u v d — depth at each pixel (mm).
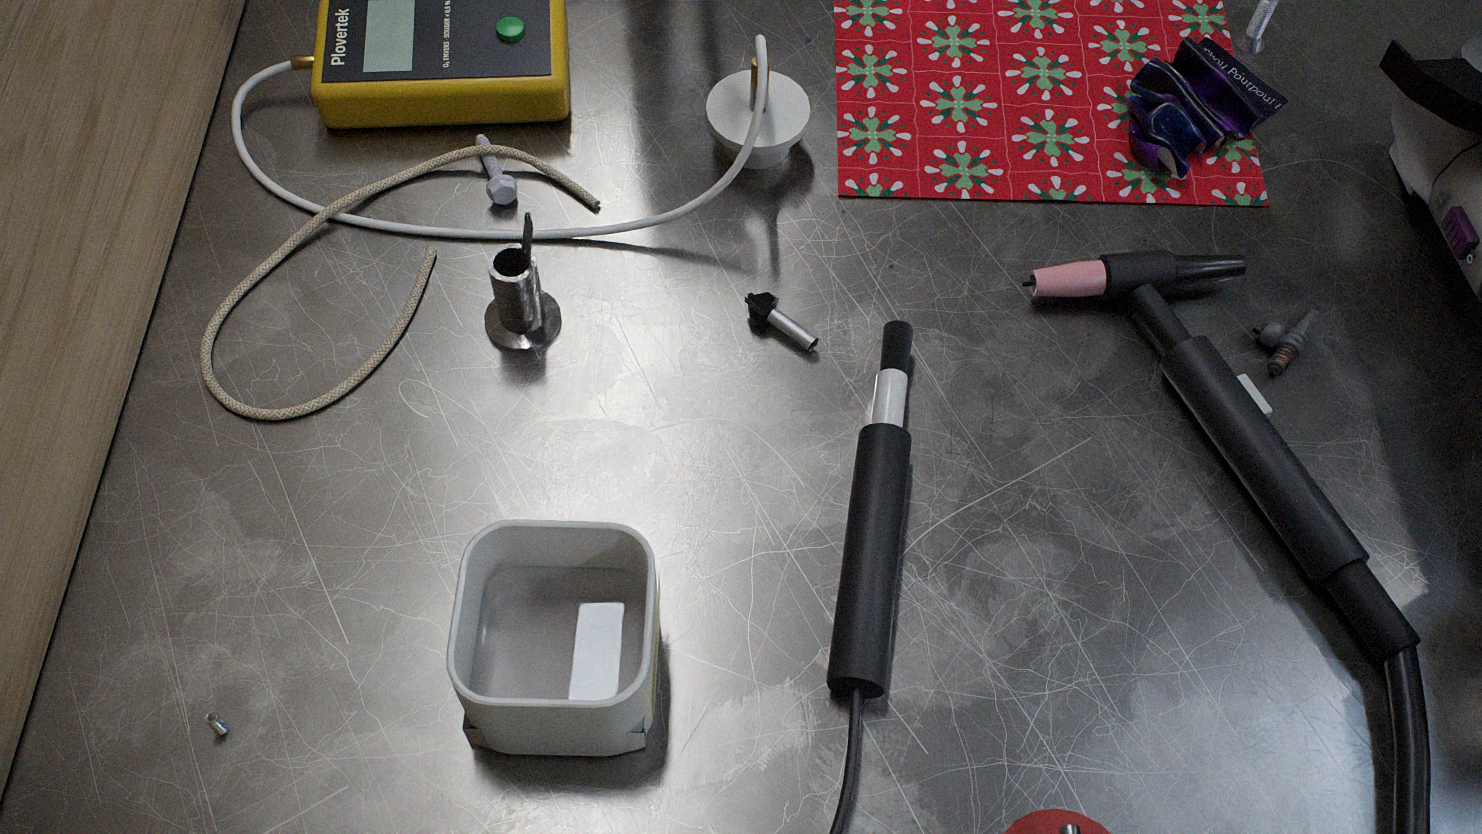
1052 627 598
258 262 696
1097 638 595
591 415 652
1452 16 808
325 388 657
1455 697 584
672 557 612
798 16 800
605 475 634
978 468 640
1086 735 572
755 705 576
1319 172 741
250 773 558
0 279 536
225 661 583
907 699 579
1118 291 677
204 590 600
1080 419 655
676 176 733
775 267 702
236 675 580
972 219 721
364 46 731
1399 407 662
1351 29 800
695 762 563
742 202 724
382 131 746
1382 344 682
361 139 742
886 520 596
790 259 704
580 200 723
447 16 744
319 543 613
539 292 654
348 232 708
